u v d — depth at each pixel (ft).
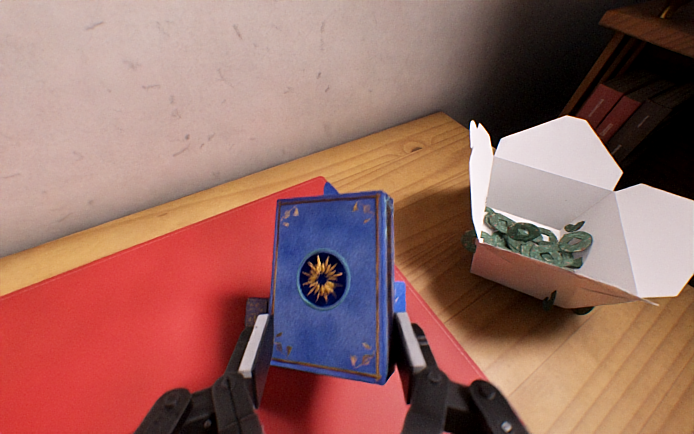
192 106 0.945
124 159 0.943
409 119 1.592
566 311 0.921
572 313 0.918
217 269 0.926
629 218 0.877
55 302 0.829
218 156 1.118
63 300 0.834
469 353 0.822
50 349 0.752
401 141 1.451
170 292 0.868
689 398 0.782
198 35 0.825
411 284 0.949
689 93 1.329
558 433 0.714
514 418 0.334
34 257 0.930
